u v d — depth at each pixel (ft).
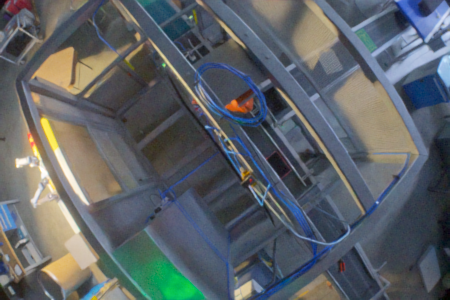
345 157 3.451
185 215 5.697
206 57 3.769
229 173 10.306
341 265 7.329
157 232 3.815
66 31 3.611
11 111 10.443
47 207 10.233
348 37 3.520
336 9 10.618
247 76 3.343
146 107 10.413
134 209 5.989
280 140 7.480
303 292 10.078
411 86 9.582
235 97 3.744
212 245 5.996
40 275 7.172
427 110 10.418
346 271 7.317
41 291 9.996
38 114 3.731
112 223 4.554
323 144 3.517
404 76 10.487
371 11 10.638
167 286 3.435
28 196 10.250
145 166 8.975
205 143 9.204
